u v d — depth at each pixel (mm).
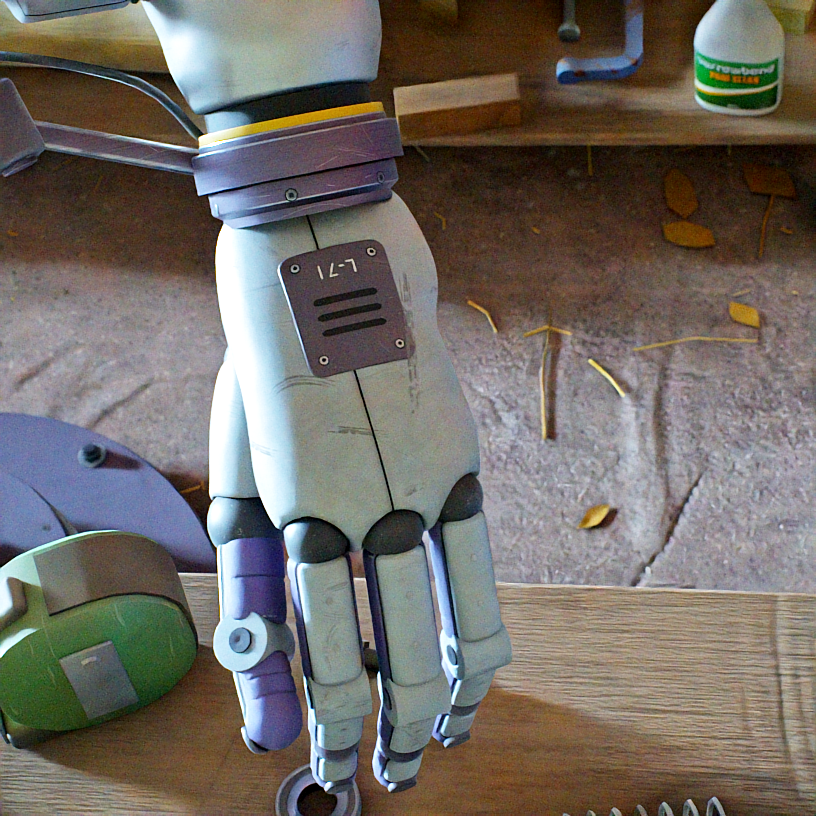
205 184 630
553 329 1999
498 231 2081
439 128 1986
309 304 617
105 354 2047
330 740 632
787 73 1992
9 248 2145
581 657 776
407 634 616
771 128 1953
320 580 606
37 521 1766
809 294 1989
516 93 1967
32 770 776
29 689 745
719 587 1813
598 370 1965
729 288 2004
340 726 625
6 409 2021
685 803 726
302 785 751
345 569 609
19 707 752
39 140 632
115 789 767
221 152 620
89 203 2169
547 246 2062
